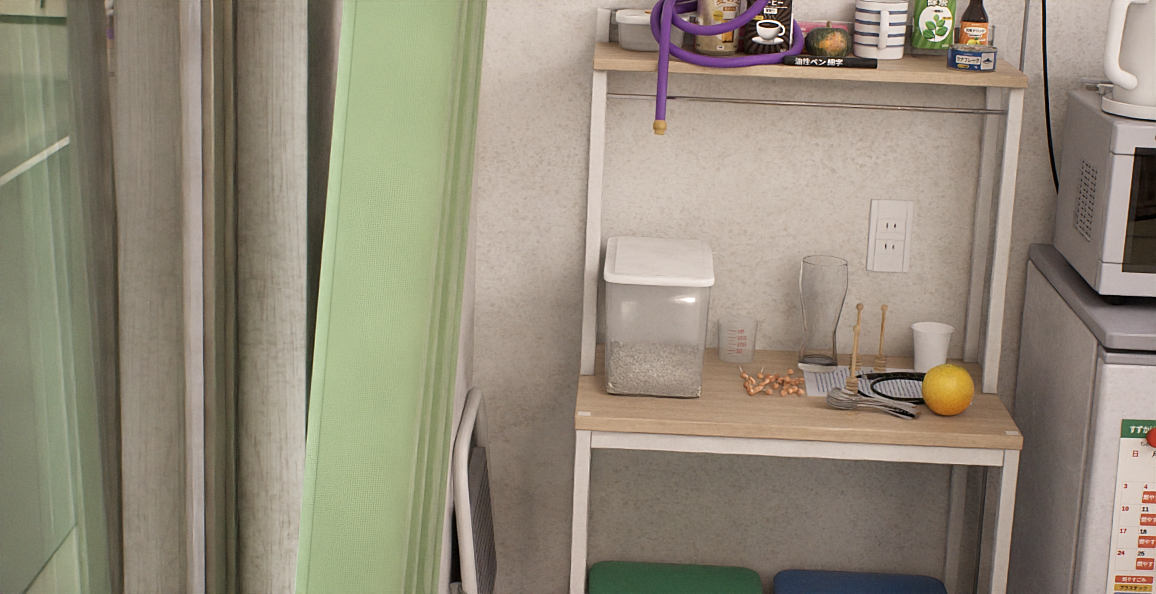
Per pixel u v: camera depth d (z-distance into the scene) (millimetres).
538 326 3343
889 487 3395
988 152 3216
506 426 3387
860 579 3340
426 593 1528
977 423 2978
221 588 1479
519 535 3435
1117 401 2729
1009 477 2944
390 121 1324
